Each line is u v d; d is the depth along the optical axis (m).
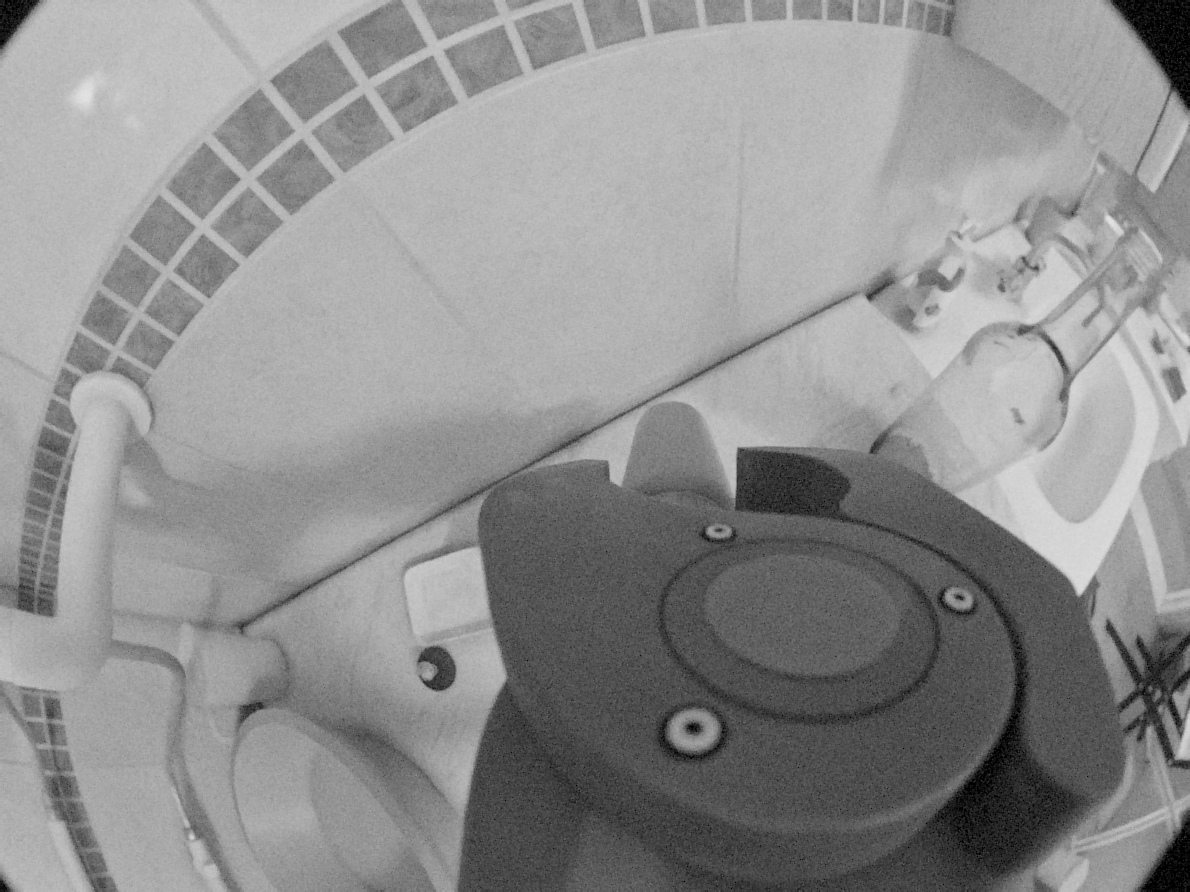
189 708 0.305
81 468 0.094
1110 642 0.483
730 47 0.118
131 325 0.108
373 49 0.081
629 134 0.157
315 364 0.199
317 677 0.399
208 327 0.140
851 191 0.234
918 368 0.330
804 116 0.163
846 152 0.195
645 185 0.189
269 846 0.248
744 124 0.164
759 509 0.099
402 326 0.209
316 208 0.128
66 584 0.070
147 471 0.176
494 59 0.104
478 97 0.118
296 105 0.086
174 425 0.168
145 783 0.175
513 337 0.258
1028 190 0.279
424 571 0.398
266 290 0.146
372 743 0.330
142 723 0.224
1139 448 0.186
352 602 0.418
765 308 0.348
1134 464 0.189
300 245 0.138
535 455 0.416
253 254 0.127
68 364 0.089
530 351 0.277
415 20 0.077
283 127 0.090
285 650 0.424
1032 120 0.140
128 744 0.187
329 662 0.401
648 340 0.323
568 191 0.177
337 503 0.328
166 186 0.076
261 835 0.251
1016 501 0.275
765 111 0.158
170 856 0.134
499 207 0.171
